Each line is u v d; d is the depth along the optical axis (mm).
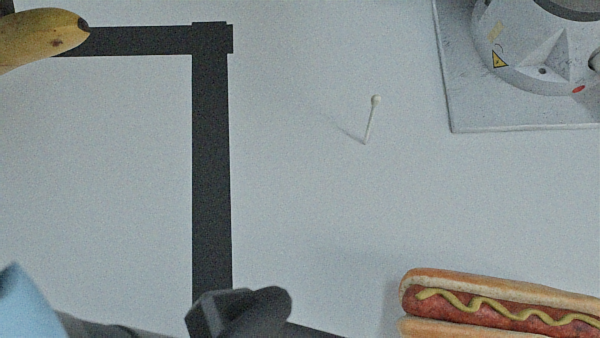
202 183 649
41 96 679
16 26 544
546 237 638
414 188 653
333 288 615
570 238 638
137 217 635
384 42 712
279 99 684
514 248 633
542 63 670
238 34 711
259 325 115
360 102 685
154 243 626
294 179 653
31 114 671
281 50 705
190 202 642
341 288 615
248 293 137
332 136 671
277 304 120
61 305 603
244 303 136
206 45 705
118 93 682
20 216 633
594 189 657
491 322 566
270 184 650
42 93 680
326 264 623
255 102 682
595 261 630
